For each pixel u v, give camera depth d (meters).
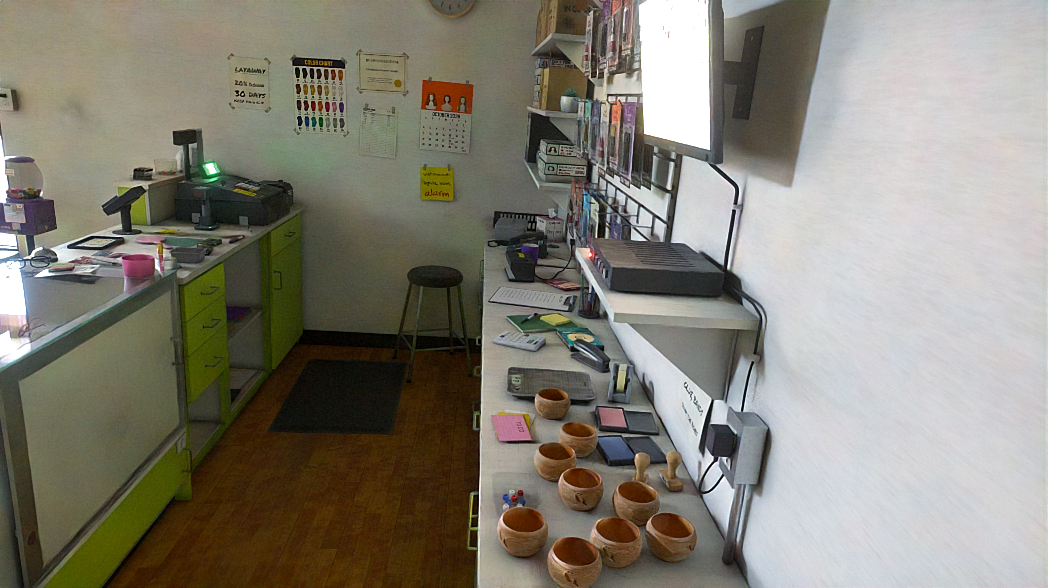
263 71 3.965
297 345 4.414
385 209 4.230
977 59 0.685
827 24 0.989
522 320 2.315
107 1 3.829
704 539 1.250
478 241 4.316
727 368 1.276
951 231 0.705
